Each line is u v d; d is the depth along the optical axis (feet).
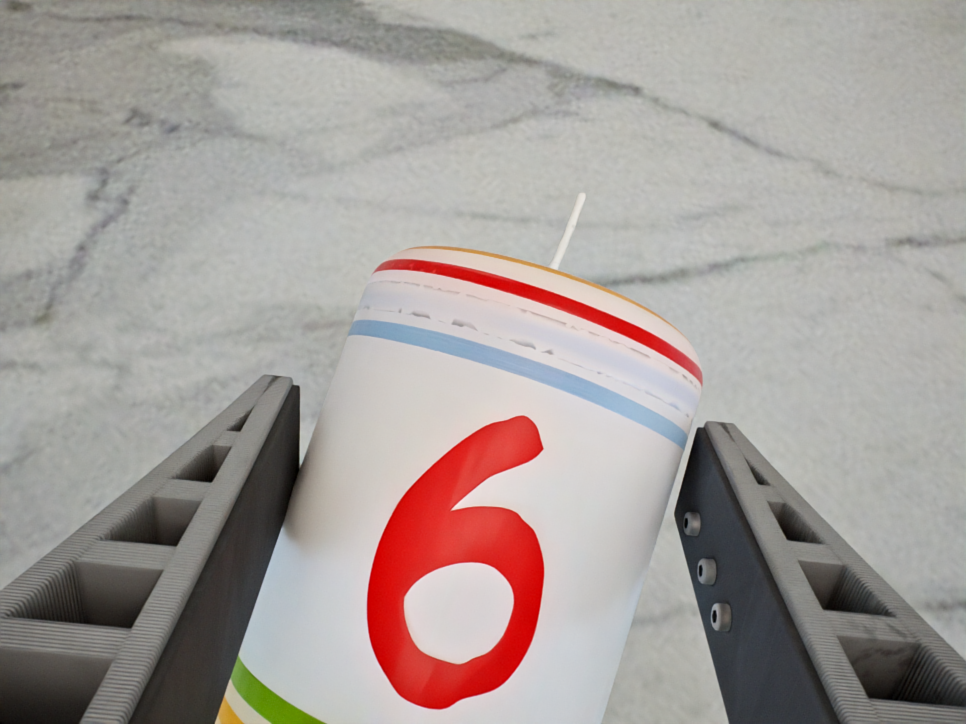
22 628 0.215
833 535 0.292
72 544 0.245
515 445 0.305
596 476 0.314
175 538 0.280
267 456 0.306
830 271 0.756
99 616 0.250
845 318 0.739
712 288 0.742
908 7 0.879
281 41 0.814
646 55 0.834
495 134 0.789
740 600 0.290
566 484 0.309
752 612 0.278
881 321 0.740
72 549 0.243
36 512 0.638
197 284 0.715
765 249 0.760
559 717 0.313
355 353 0.348
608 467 0.316
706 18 0.857
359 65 0.809
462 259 0.329
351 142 0.776
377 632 0.299
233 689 0.332
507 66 0.819
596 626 0.321
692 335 0.724
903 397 0.715
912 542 0.669
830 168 0.797
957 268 0.765
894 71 0.846
